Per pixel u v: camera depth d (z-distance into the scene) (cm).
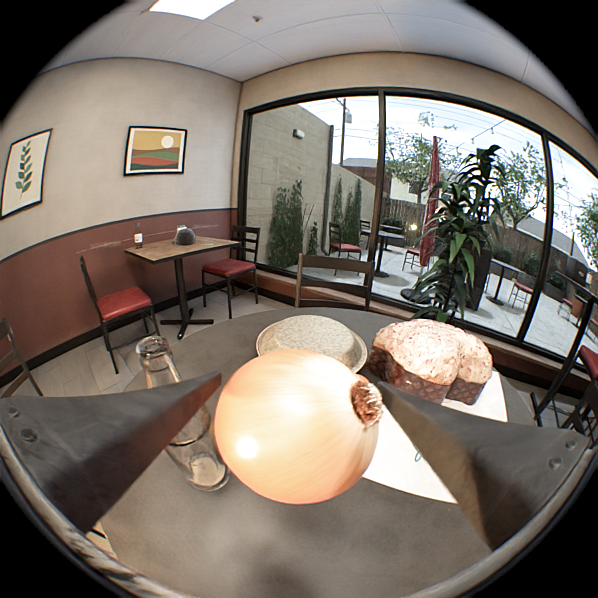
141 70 86.1
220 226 253.7
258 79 174.0
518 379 125.8
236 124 213.0
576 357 45.7
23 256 73.2
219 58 121.6
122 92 88.4
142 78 94.0
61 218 99.7
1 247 46.9
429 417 5.2
